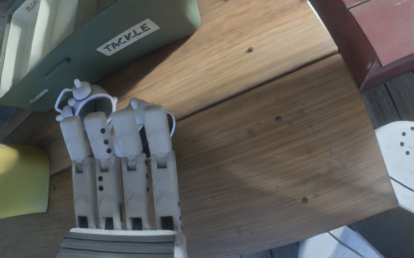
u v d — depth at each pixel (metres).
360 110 0.182
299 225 0.187
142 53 0.287
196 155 0.243
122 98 0.302
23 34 0.367
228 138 0.231
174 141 0.256
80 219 0.136
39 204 0.335
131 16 0.213
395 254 0.300
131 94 0.296
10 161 0.292
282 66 0.221
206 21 0.268
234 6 0.256
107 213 0.135
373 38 0.425
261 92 0.225
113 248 0.110
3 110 0.495
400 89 0.729
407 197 0.400
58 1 0.338
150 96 0.282
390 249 0.310
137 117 0.199
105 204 0.136
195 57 0.264
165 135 0.140
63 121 0.134
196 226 0.228
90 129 0.136
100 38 0.234
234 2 0.257
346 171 0.179
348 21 0.520
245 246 0.204
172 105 0.266
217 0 0.267
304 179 0.194
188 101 0.258
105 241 0.114
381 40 0.416
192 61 0.265
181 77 0.267
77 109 0.251
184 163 0.247
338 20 0.592
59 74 0.278
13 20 0.353
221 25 0.258
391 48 0.404
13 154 0.300
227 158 0.228
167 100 0.270
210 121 0.243
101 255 0.107
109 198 0.137
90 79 0.318
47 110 0.384
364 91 0.730
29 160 0.324
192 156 0.244
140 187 0.140
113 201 0.137
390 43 0.406
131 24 0.226
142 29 0.238
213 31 0.261
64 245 0.109
